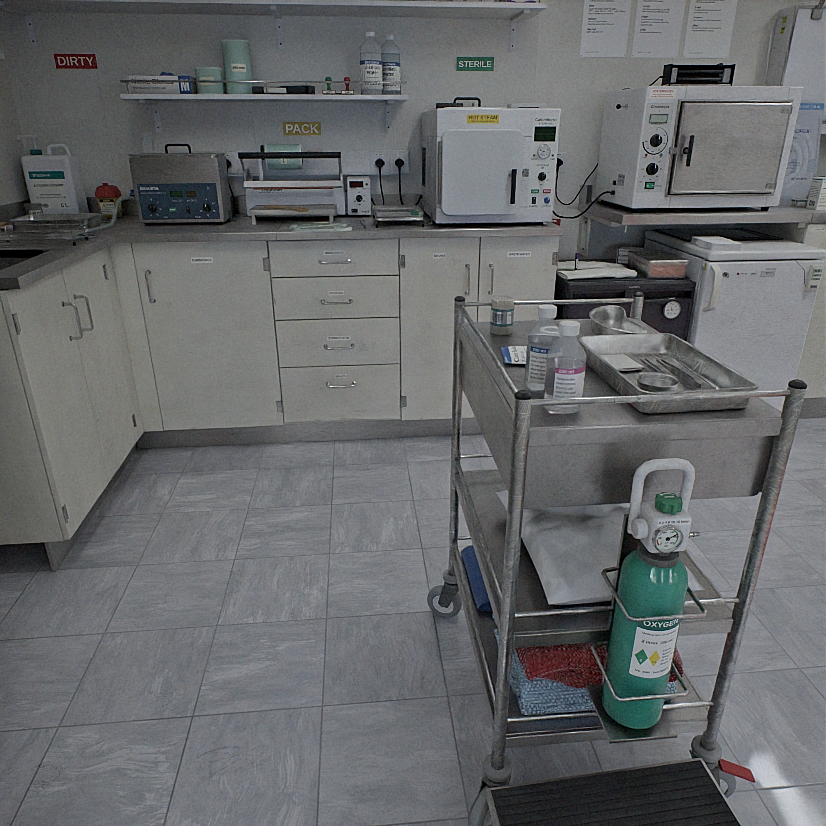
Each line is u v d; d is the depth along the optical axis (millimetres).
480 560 1303
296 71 2731
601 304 2573
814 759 1407
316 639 1741
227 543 2148
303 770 1385
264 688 1588
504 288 2594
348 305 2561
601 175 2896
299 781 1361
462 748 1433
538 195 2479
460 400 1545
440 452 2753
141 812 1300
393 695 1568
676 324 2644
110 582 1963
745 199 2628
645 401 946
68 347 2015
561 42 2784
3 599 1892
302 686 1594
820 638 1742
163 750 1430
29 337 1778
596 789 1093
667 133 2496
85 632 1767
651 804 1070
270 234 2388
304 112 2796
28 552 2103
